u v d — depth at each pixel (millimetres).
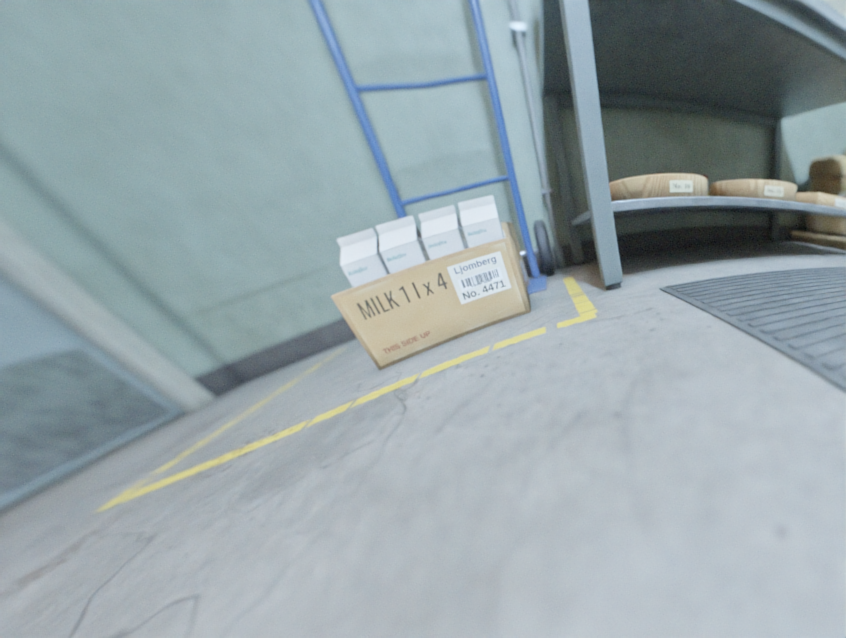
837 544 121
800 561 116
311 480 142
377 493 139
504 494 147
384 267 304
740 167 1080
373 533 114
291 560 89
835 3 695
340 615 75
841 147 1229
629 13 321
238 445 179
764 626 95
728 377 242
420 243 326
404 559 105
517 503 143
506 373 273
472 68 441
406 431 197
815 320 340
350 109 340
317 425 212
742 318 345
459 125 516
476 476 157
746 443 179
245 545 88
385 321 311
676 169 966
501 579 106
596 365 271
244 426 220
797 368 252
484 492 147
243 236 318
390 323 318
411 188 538
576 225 874
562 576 111
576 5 208
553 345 323
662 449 177
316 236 436
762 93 712
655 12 326
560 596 103
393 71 347
